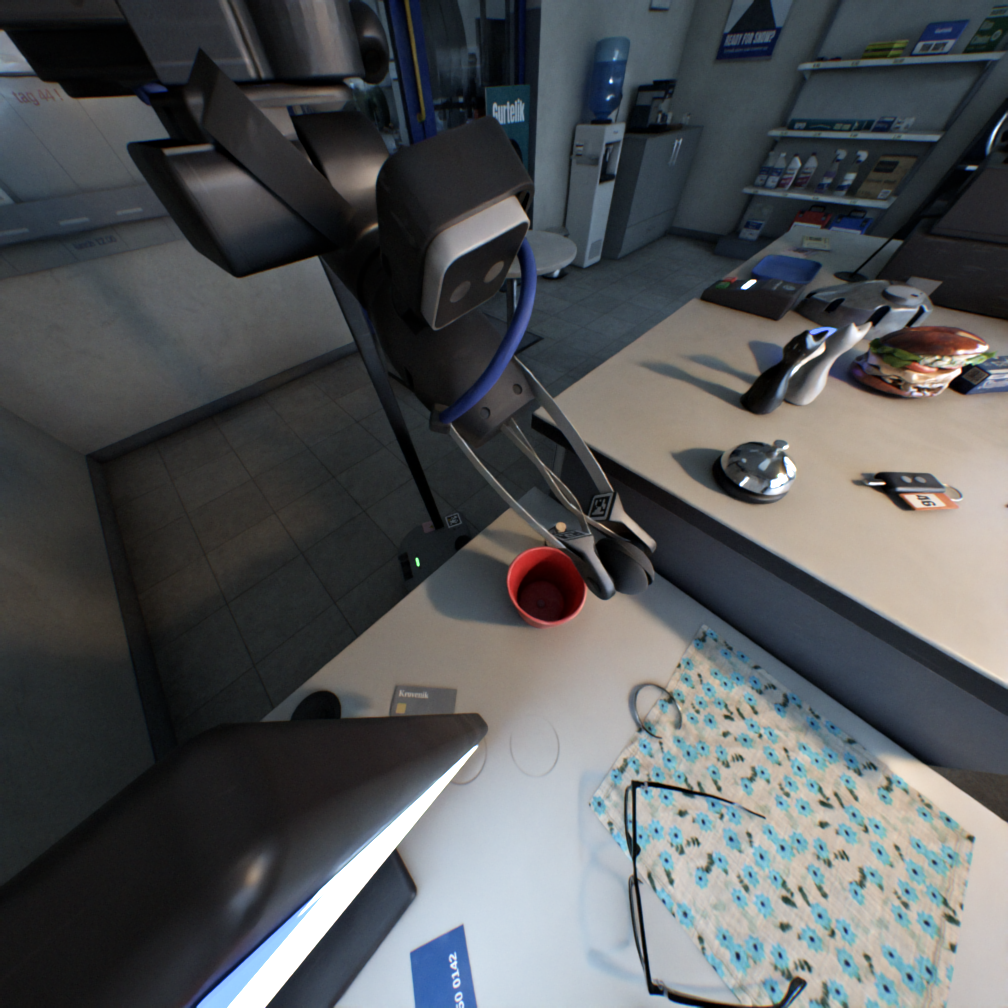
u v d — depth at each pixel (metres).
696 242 3.669
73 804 0.701
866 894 0.297
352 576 1.312
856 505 0.359
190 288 1.632
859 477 0.383
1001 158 0.565
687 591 0.489
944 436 0.419
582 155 2.697
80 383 1.553
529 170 2.646
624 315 2.633
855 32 2.363
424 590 0.492
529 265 0.128
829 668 0.382
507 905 0.302
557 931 0.291
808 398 0.453
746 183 3.202
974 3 2.042
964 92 2.221
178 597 1.284
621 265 3.317
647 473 0.399
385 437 1.825
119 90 0.287
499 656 0.432
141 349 1.632
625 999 0.269
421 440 1.798
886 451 0.406
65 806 0.688
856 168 2.698
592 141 2.593
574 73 2.393
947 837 0.317
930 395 0.450
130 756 0.863
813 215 2.861
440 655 0.435
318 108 0.338
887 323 0.544
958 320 0.598
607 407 0.480
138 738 0.913
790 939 0.283
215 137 0.108
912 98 2.359
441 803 0.346
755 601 0.402
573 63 2.346
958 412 0.446
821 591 0.318
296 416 1.972
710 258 3.346
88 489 1.525
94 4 0.090
